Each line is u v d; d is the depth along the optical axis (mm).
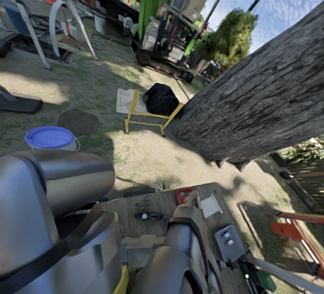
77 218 83
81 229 58
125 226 399
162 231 438
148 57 3147
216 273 218
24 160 61
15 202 50
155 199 498
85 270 53
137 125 1769
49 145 898
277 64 1006
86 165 84
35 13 2482
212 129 1661
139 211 445
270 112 1207
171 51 3000
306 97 1012
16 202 50
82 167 80
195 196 215
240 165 2182
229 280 436
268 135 1337
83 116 1445
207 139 1836
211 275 203
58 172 64
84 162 85
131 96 1988
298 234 1554
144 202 472
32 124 1137
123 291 70
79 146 1103
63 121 1287
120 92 2083
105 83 2060
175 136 1991
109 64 2543
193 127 1728
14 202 50
